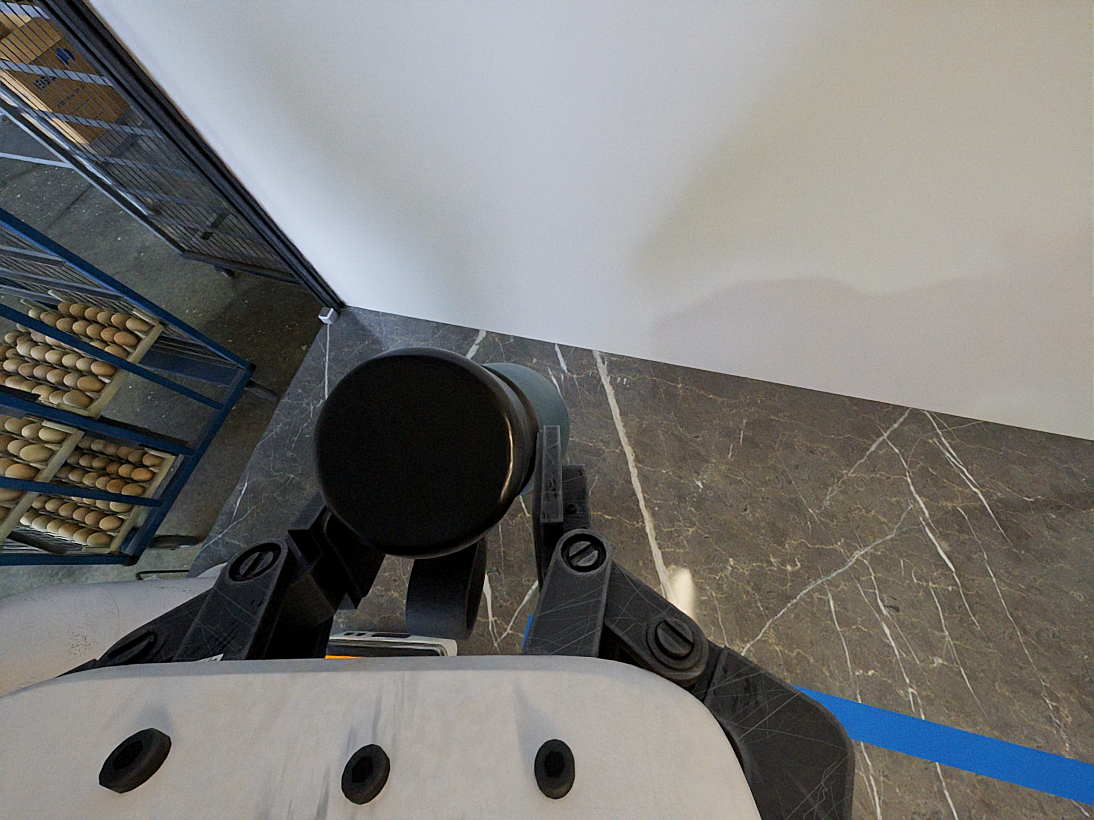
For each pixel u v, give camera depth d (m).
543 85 0.254
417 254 0.444
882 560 0.432
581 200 0.328
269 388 1.492
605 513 0.462
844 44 0.204
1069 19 0.179
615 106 0.256
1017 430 0.485
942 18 0.188
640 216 0.330
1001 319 0.342
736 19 0.205
